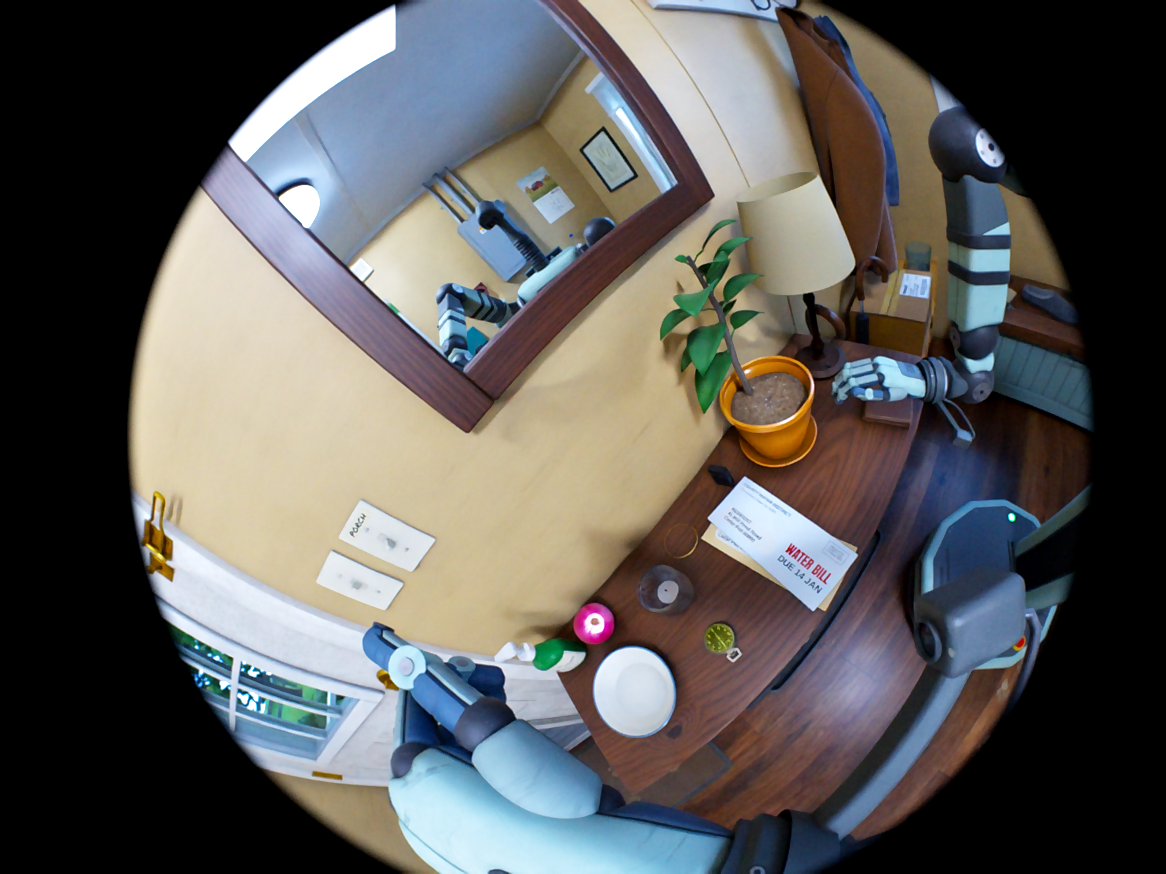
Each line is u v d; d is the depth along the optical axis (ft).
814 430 1.466
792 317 2.037
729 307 1.239
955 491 2.187
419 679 0.186
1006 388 1.821
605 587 1.768
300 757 0.741
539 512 1.361
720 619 1.264
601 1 0.473
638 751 0.996
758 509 1.482
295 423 0.674
